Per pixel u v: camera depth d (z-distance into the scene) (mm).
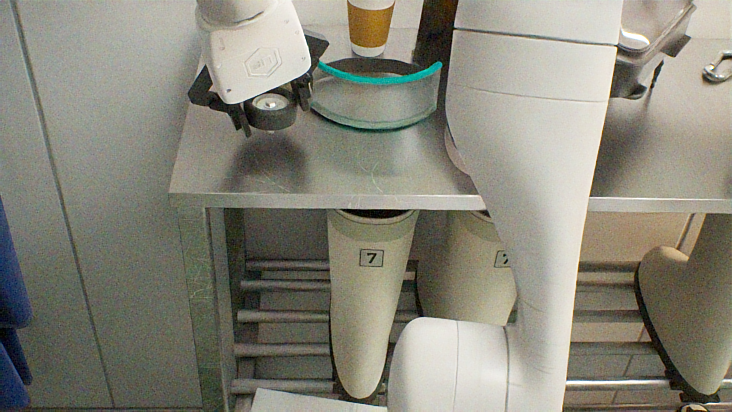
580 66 400
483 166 428
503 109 407
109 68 1137
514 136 409
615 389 1189
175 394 1639
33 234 1336
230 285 1364
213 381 994
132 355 1552
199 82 777
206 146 852
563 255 430
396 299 1015
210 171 818
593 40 400
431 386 450
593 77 407
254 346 1201
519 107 404
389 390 477
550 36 394
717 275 1034
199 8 713
